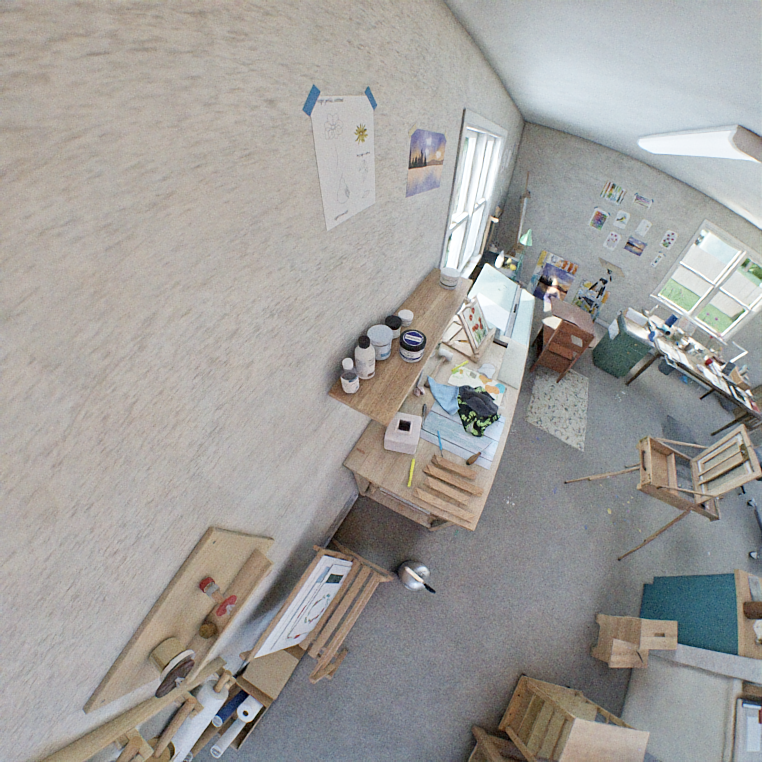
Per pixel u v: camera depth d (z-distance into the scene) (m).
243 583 0.562
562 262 3.122
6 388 0.096
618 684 0.824
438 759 0.686
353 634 1.257
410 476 1.127
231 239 0.276
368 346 0.682
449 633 1.263
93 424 0.185
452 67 0.447
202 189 0.205
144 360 0.231
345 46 0.214
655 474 1.212
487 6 0.255
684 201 1.590
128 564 0.251
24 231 0.080
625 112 0.616
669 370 1.947
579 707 0.658
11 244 0.075
